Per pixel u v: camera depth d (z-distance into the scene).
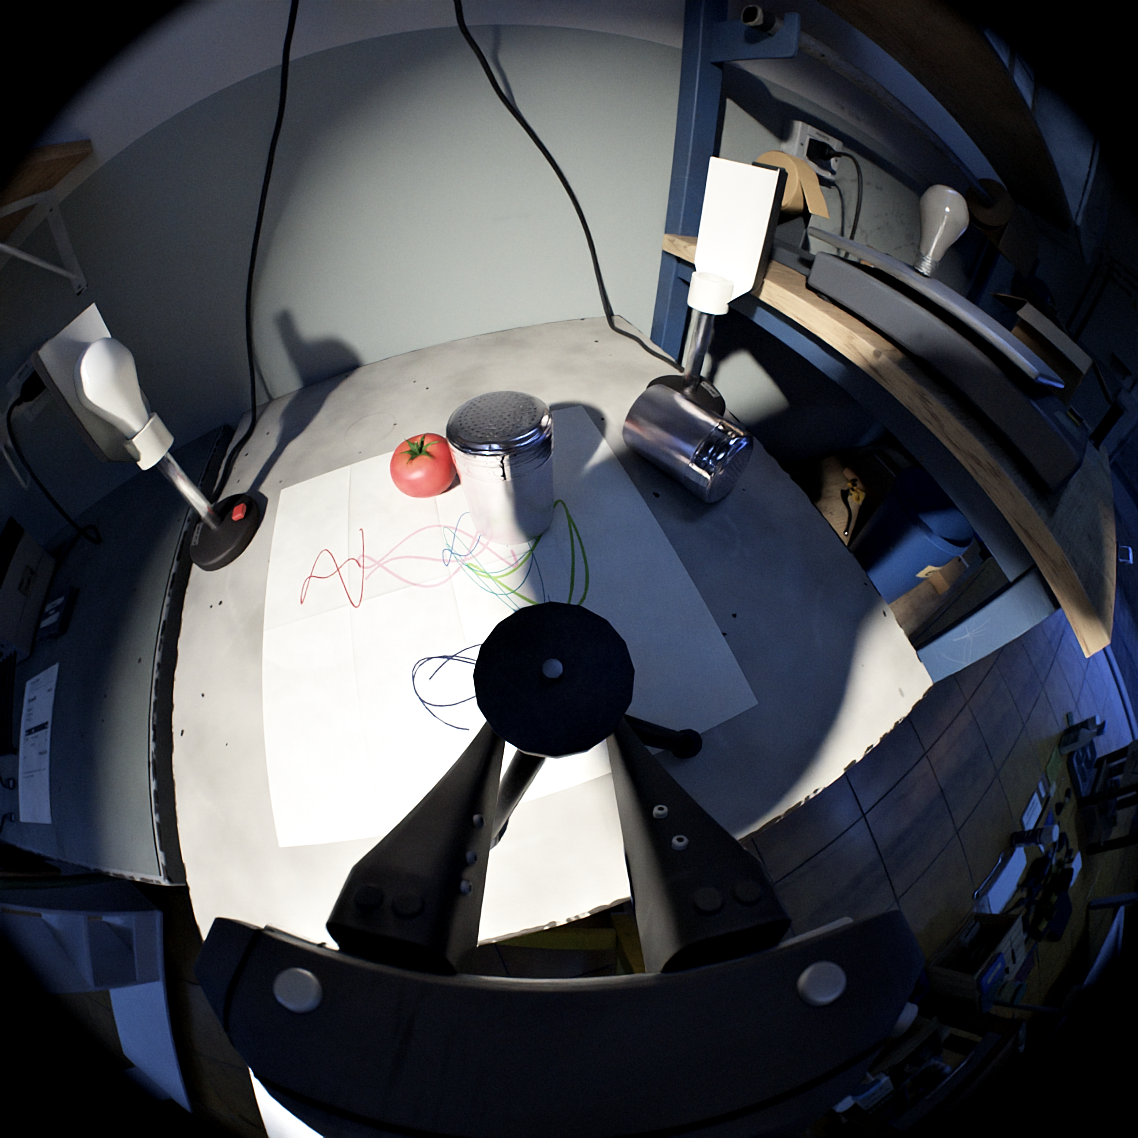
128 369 0.140
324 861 0.164
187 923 0.440
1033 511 0.136
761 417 0.890
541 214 0.385
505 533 0.279
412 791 0.196
